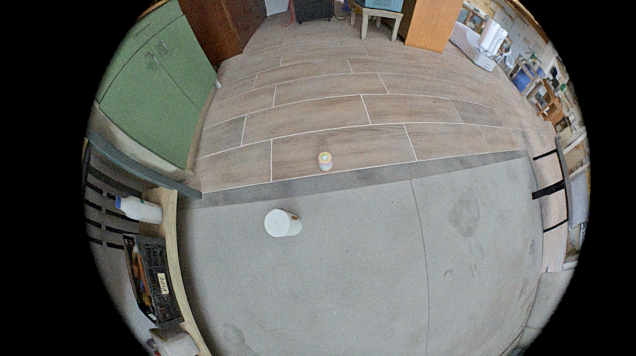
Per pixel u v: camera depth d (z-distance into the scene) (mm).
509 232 487
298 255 506
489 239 491
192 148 610
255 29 1143
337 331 409
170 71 306
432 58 912
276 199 568
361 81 759
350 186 581
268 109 702
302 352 366
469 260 472
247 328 391
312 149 628
